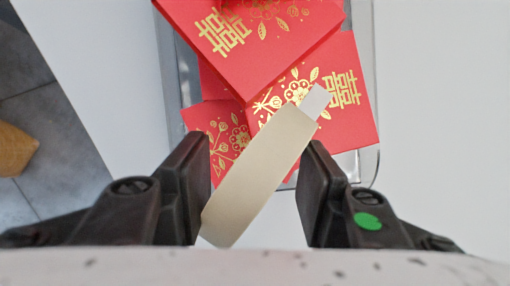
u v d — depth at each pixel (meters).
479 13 0.351
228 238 0.090
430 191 0.365
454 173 0.367
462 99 0.359
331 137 0.195
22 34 1.005
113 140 0.307
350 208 0.060
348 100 0.199
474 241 0.381
